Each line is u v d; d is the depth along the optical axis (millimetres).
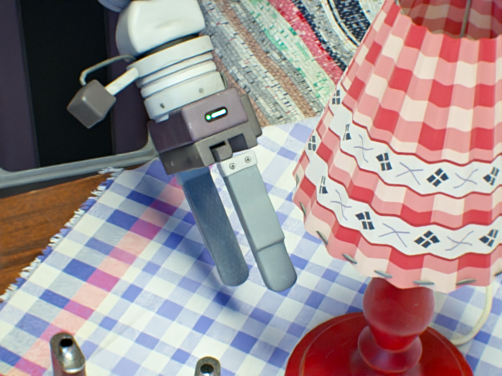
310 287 1013
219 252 931
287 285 831
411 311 821
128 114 1781
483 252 695
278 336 971
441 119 649
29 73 1666
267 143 1146
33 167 1797
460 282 703
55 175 1809
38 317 974
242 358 952
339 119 703
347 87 706
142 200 1084
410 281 702
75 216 1065
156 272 1018
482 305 1006
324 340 939
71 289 999
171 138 866
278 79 1644
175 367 942
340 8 1709
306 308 995
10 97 1687
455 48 629
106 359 945
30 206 1072
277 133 1157
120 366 940
